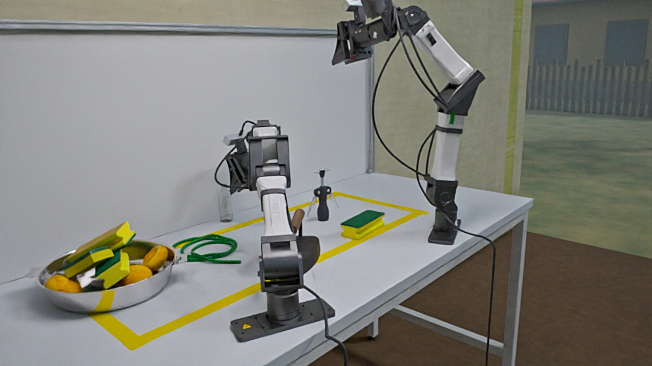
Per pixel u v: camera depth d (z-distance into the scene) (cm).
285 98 171.9
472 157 303.8
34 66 111.7
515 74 332.9
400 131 242.7
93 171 125.6
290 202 173.0
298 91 176.1
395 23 123.3
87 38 119.6
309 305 97.8
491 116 315.0
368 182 197.6
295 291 91.5
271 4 173.1
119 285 109.6
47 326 93.9
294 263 90.6
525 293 270.2
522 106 349.7
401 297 112.9
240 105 157.8
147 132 135.3
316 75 181.8
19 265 115.4
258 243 134.9
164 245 119.9
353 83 198.4
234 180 146.7
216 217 157.2
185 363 81.4
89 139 123.7
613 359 208.1
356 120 203.3
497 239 351.3
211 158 152.4
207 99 148.2
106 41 123.2
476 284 283.2
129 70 128.8
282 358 83.8
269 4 172.5
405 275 112.3
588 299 260.6
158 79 135.4
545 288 275.1
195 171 148.8
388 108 232.7
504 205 162.1
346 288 106.9
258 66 160.9
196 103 145.6
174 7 146.7
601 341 221.8
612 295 263.8
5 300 104.9
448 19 259.9
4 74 107.4
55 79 115.6
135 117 132.0
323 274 114.2
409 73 241.0
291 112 175.1
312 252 118.6
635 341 220.4
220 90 151.2
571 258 314.1
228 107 154.4
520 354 214.9
